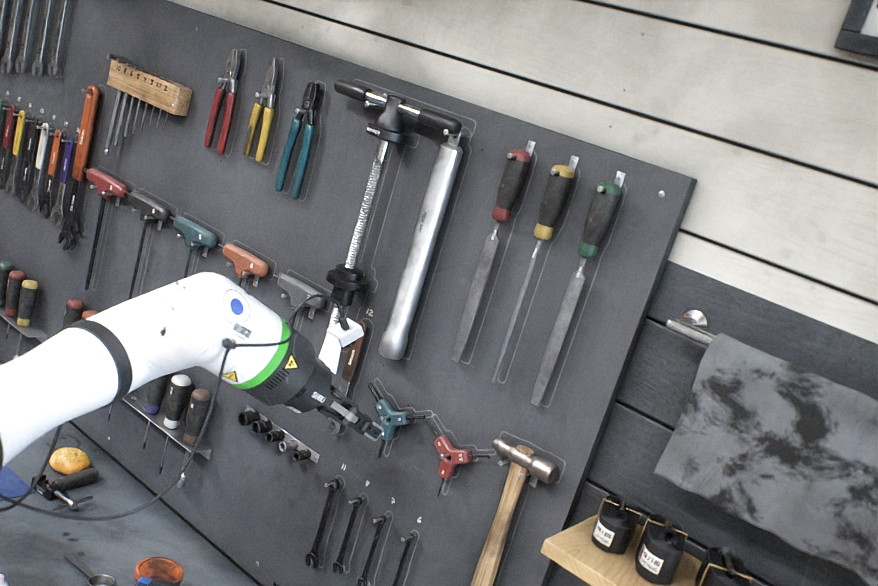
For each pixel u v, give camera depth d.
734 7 1.071
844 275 1.009
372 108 1.391
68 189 1.906
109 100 1.805
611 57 1.168
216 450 1.647
